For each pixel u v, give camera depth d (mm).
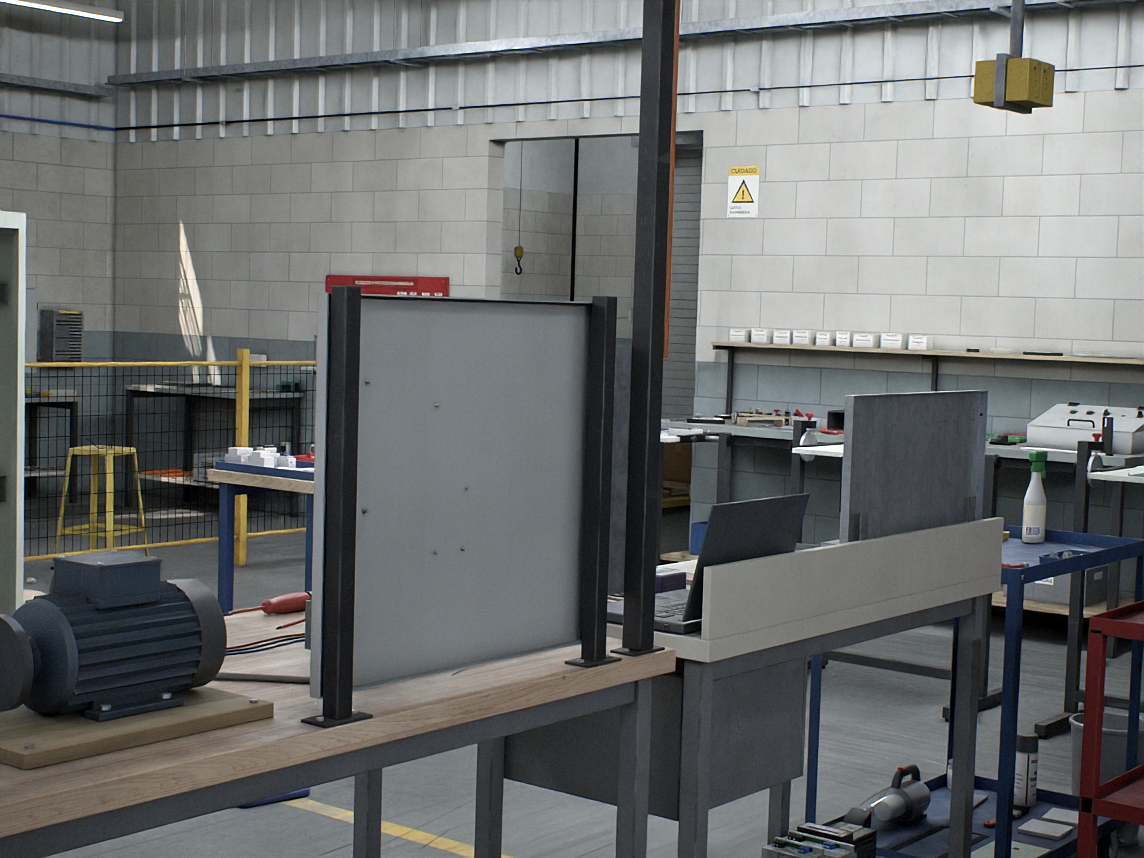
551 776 3442
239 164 12321
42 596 2338
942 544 3812
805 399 9564
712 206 9890
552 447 2830
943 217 9018
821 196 9455
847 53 9295
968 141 8917
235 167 12348
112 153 13153
